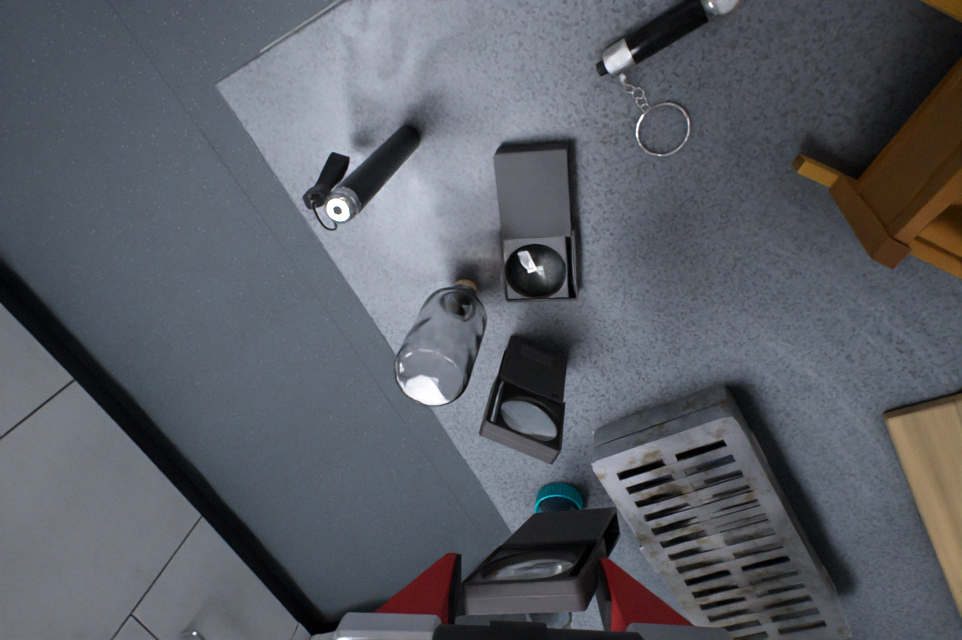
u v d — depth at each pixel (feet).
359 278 1.448
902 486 1.503
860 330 1.337
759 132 1.183
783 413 1.456
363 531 6.275
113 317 5.456
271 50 1.240
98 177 4.851
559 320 1.425
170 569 5.540
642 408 1.505
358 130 1.287
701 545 1.531
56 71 4.515
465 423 1.602
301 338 5.285
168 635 5.350
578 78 1.182
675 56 1.144
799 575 1.530
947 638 1.700
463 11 1.158
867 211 0.979
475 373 1.526
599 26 1.138
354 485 5.998
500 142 1.257
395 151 1.142
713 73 1.148
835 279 1.293
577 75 1.180
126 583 5.194
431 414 5.468
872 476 1.502
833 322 1.337
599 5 1.123
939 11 1.067
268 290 5.108
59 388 5.249
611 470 1.464
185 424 5.928
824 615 1.577
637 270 1.343
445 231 1.363
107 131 4.666
